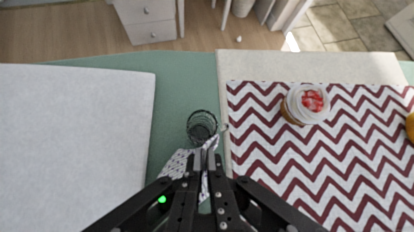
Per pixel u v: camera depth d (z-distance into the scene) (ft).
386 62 1.144
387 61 1.148
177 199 0.301
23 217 0.650
